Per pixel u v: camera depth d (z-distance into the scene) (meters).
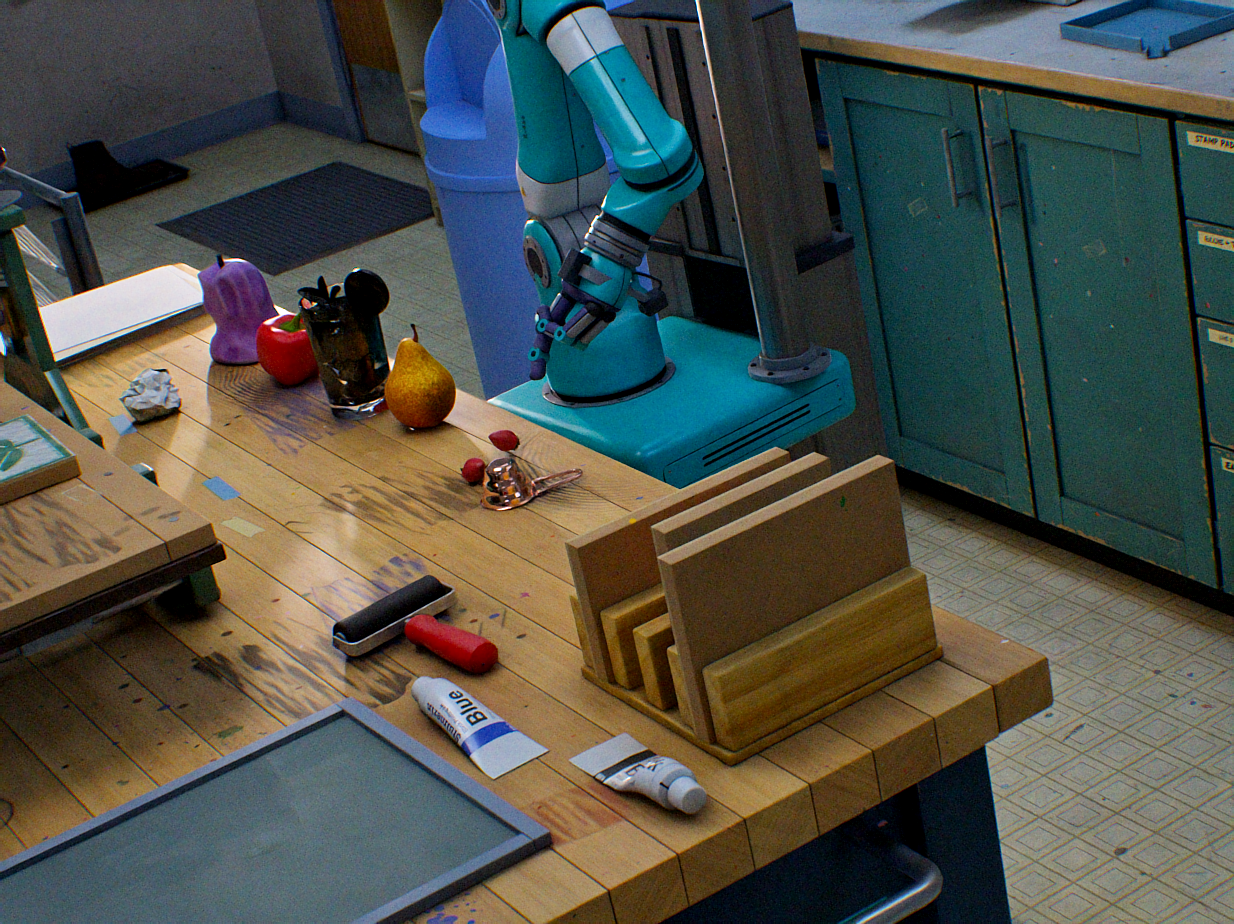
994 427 3.708
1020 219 3.437
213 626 2.044
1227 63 3.092
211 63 7.366
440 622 1.967
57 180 7.186
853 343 2.604
